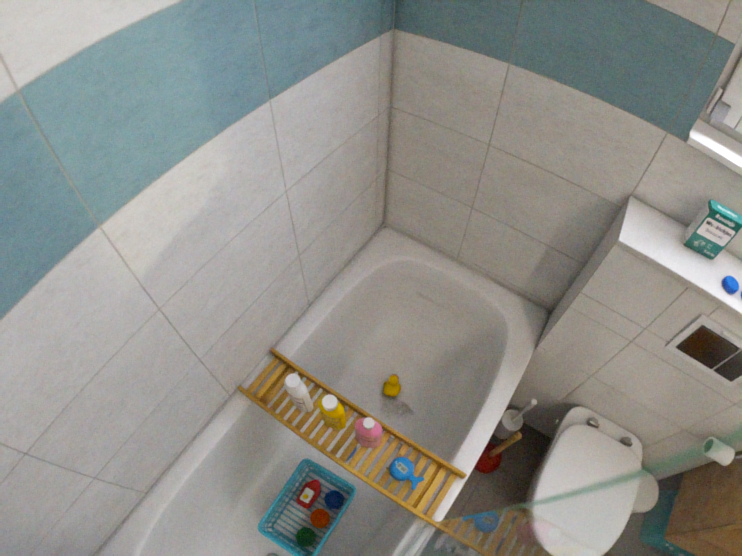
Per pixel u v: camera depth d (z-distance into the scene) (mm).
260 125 760
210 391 1083
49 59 367
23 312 492
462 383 1615
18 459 566
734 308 696
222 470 1219
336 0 733
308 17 700
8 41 310
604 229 1009
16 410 535
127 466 883
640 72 677
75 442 691
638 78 689
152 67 499
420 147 1214
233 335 1055
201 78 584
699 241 761
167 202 658
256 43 636
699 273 749
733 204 712
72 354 610
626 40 649
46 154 428
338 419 1032
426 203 1377
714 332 770
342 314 1471
